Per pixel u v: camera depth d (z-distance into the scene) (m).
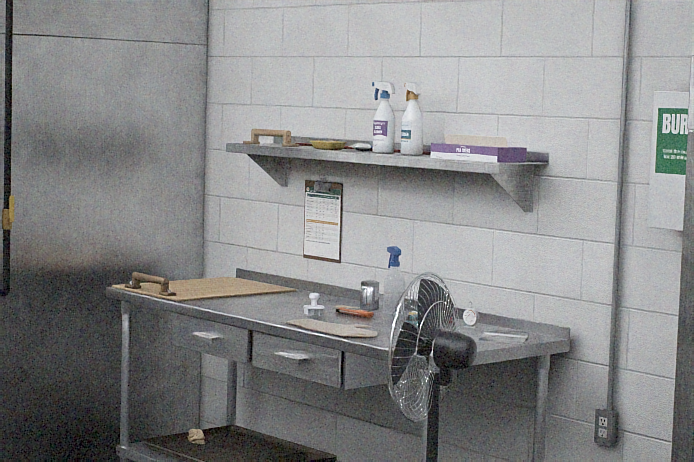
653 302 4.656
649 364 4.677
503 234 5.130
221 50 6.327
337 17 5.749
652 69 4.627
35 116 5.863
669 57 4.576
